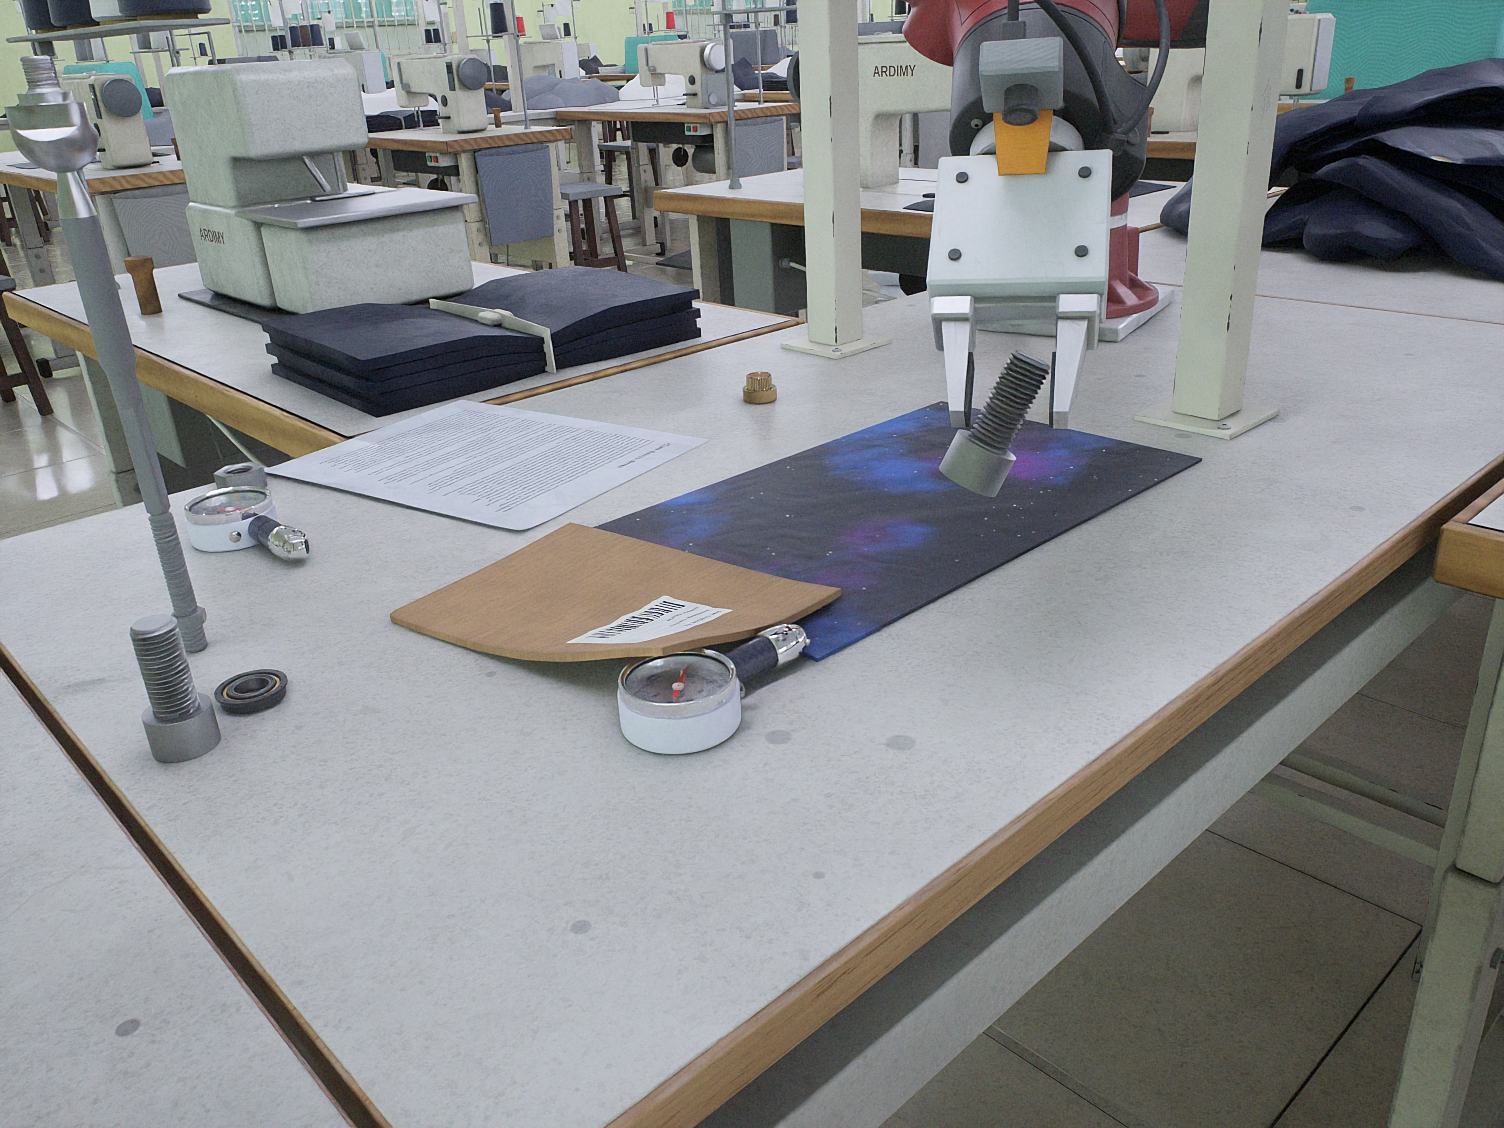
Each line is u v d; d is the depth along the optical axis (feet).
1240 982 4.567
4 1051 1.283
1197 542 2.352
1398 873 5.091
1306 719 2.281
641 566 2.321
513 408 3.450
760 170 16.898
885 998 1.554
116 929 1.455
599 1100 1.185
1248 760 2.123
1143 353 3.671
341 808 1.665
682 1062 1.224
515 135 14.217
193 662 2.093
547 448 3.094
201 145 4.850
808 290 3.876
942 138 19.374
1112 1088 4.145
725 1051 1.244
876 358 3.774
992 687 1.880
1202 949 4.737
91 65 17.573
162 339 4.558
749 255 8.244
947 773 1.671
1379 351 3.560
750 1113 1.399
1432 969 2.955
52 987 1.369
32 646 2.182
